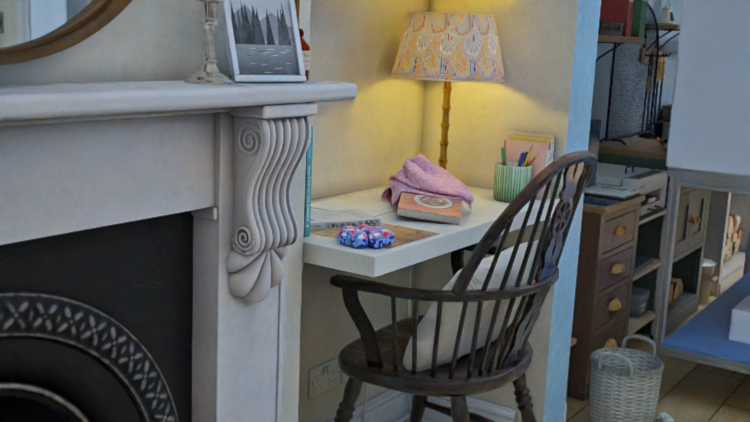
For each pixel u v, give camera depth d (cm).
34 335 143.2
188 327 172.6
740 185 305.4
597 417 300.3
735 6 297.5
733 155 303.9
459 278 210.4
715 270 475.3
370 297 283.0
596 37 274.7
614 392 293.5
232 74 161.3
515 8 270.7
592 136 343.9
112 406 160.2
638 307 389.4
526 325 231.2
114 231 154.6
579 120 273.0
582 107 273.5
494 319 217.8
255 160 163.4
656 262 391.4
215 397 172.4
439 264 296.8
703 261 458.4
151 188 153.2
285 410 204.8
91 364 154.6
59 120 133.7
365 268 193.4
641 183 360.8
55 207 138.1
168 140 154.9
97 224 145.0
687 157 312.2
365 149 269.4
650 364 306.0
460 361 236.6
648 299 406.5
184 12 163.4
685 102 310.2
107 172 145.2
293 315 202.2
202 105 146.0
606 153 408.8
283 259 182.0
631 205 342.8
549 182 208.7
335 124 255.6
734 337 332.4
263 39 166.4
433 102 290.3
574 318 328.3
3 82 136.0
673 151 314.5
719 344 327.9
